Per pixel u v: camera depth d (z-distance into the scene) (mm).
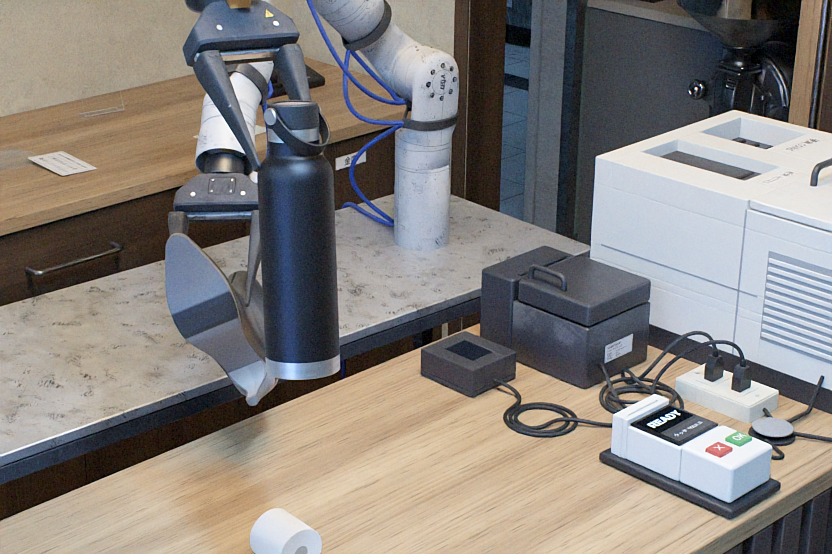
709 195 2273
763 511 1997
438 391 2275
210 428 3548
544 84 5059
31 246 3088
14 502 3231
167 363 2333
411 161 2685
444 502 1998
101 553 1888
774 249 2221
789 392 2265
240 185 2069
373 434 2157
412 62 2631
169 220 2060
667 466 2027
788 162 2380
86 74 3734
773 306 2244
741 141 2566
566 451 2121
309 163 1575
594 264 2371
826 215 2173
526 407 2222
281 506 1986
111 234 3211
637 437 2049
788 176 2322
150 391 2251
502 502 2000
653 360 2375
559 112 5045
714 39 4649
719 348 2332
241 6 1647
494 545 1910
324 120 1600
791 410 2236
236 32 1630
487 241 2785
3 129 3520
